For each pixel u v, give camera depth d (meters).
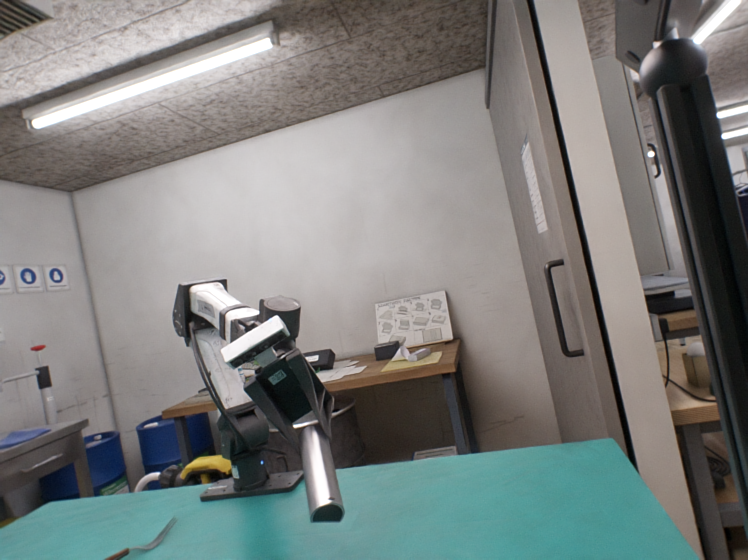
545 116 1.163
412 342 2.566
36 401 2.679
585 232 1.158
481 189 2.619
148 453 2.623
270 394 0.655
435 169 2.673
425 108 2.679
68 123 2.247
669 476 1.126
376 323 2.766
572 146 1.159
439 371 1.991
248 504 0.826
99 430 3.046
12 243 2.738
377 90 2.612
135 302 3.127
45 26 1.554
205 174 2.995
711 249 0.207
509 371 2.604
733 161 7.744
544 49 1.171
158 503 0.923
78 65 1.805
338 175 2.800
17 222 2.796
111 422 3.150
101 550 0.766
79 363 3.006
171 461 2.601
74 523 0.910
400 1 1.828
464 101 2.630
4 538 0.908
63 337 2.933
